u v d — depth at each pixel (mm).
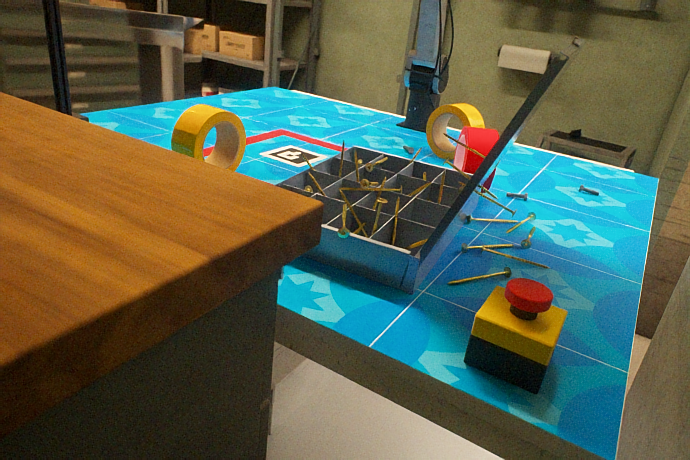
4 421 219
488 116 3038
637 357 1811
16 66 1714
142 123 1065
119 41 1720
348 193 762
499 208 856
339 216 635
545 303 444
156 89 1799
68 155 428
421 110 1264
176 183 401
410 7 3072
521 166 1098
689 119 1654
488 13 2864
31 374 223
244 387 403
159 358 306
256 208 375
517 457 450
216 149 856
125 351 266
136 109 1158
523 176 1035
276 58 3139
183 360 326
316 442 1027
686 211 1738
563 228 808
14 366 215
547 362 436
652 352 721
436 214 713
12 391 217
